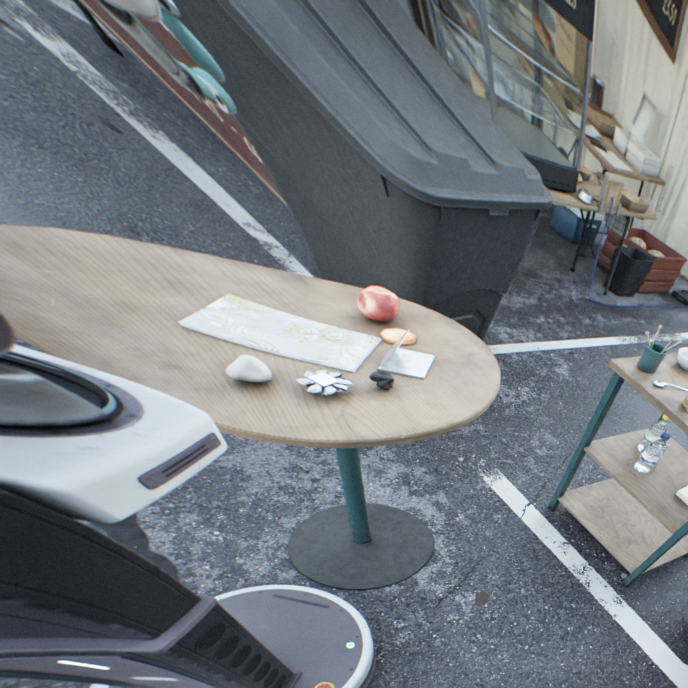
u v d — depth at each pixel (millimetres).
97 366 772
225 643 797
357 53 1398
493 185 1533
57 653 665
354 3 1546
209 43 1465
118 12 627
